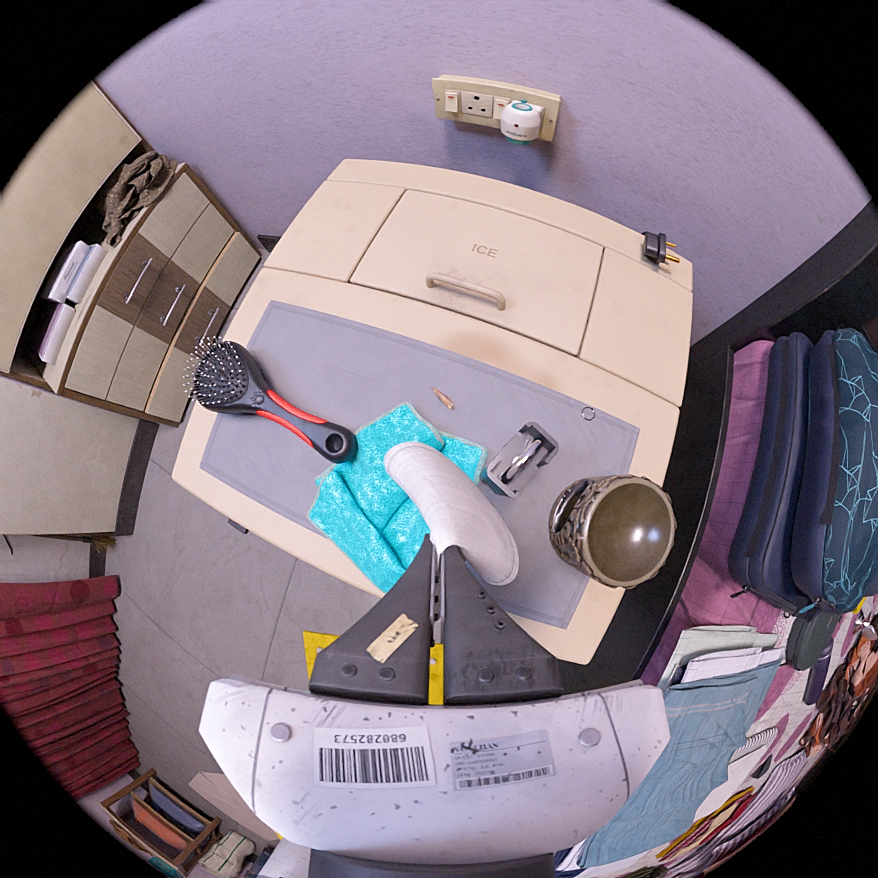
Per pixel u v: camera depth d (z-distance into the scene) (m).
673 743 0.265
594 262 0.353
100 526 0.779
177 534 0.934
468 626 0.103
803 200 0.152
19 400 0.366
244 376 0.321
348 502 0.307
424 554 0.139
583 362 0.341
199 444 0.361
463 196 0.375
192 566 0.918
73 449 0.618
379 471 0.305
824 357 0.227
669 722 0.276
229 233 0.825
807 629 0.269
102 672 0.756
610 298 0.346
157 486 0.959
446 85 0.284
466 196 0.375
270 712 0.066
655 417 0.328
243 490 0.349
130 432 0.859
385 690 0.081
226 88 0.287
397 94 0.338
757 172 0.186
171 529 0.938
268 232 0.904
